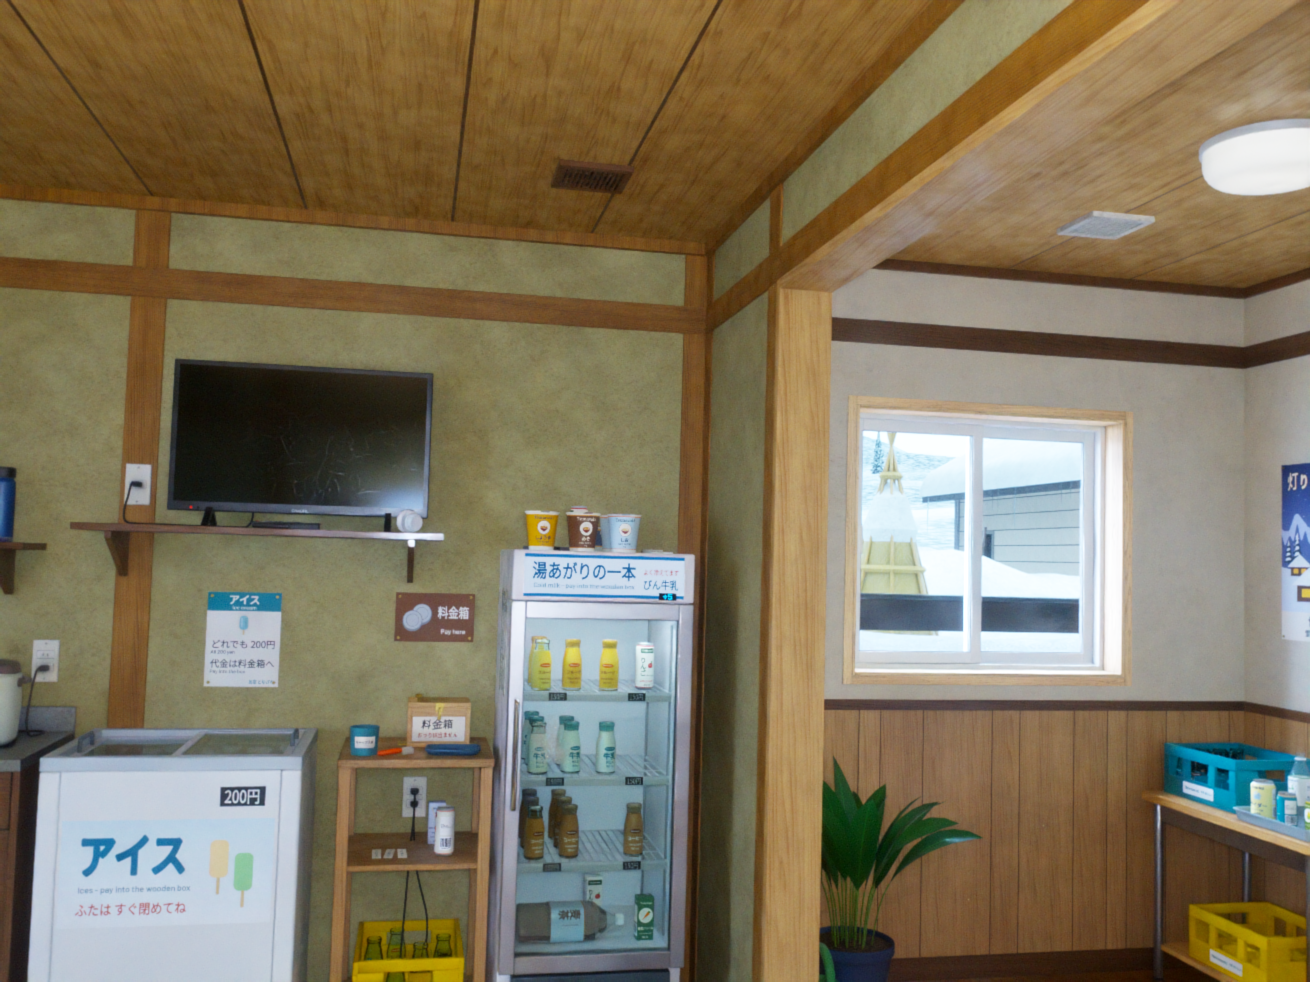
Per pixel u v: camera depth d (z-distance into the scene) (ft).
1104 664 13.771
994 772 13.093
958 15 6.887
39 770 9.505
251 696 11.551
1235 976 11.952
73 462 11.333
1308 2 6.980
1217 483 13.852
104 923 9.540
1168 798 12.844
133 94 8.935
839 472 12.907
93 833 9.558
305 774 10.312
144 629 11.366
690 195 11.022
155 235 11.573
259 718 11.555
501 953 10.165
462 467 12.081
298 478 11.271
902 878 12.812
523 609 10.355
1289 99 8.407
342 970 10.403
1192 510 13.766
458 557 12.025
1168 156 9.627
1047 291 13.532
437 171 10.538
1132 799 13.418
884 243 8.517
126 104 9.143
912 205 7.600
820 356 10.054
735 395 11.439
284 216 11.787
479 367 12.169
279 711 11.597
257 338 11.737
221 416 11.158
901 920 12.786
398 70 8.347
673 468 12.530
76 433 11.351
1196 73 8.015
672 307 12.593
